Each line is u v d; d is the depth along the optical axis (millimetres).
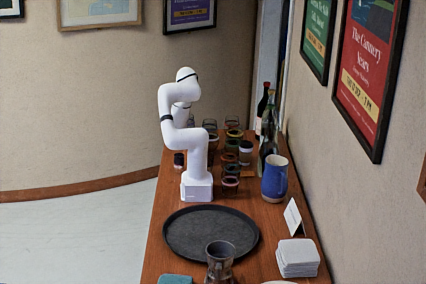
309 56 1978
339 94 1530
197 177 1916
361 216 1307
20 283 2630
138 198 3524
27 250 2906
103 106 3347
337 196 1552
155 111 3587
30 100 3122
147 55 3370
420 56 959
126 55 3282
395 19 1041
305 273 1514
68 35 3040
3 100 3067
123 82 3350
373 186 1224
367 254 1240
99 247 2981
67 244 2989
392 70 1074
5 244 2943
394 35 1048
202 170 1910
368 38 1257
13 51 2955
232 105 4160
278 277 1526
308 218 1838
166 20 3314
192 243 1669
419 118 963
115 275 2752
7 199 3363
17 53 2968
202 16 3527
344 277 1427
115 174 3610
